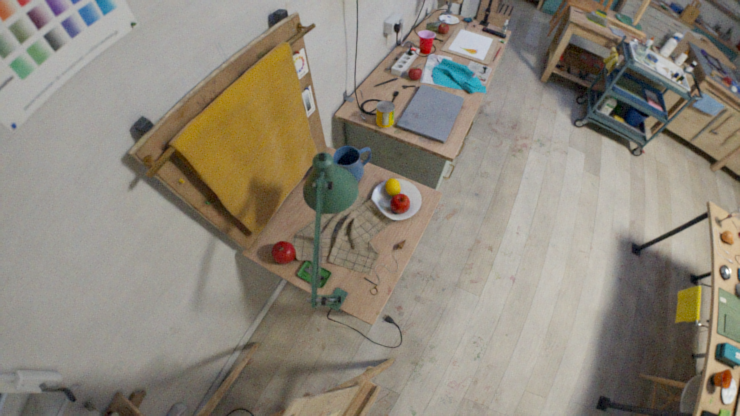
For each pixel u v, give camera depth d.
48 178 0.380
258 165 0.817
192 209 0.796
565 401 1.320
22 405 0.439
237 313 1.331
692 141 2.099
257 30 0.698
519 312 1.612
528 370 1.437
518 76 2.663
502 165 2.129
